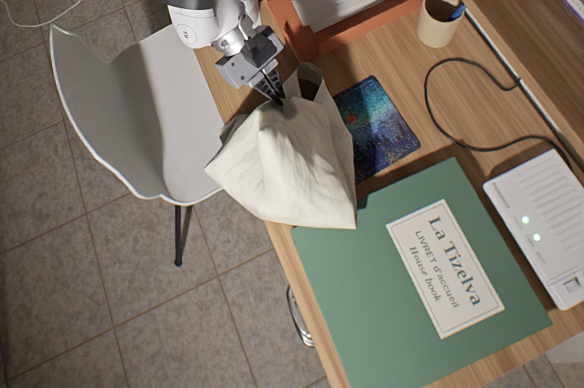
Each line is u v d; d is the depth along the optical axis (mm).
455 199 963
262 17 1243
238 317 1620
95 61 1458
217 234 1743
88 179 1891
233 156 987
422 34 1141
